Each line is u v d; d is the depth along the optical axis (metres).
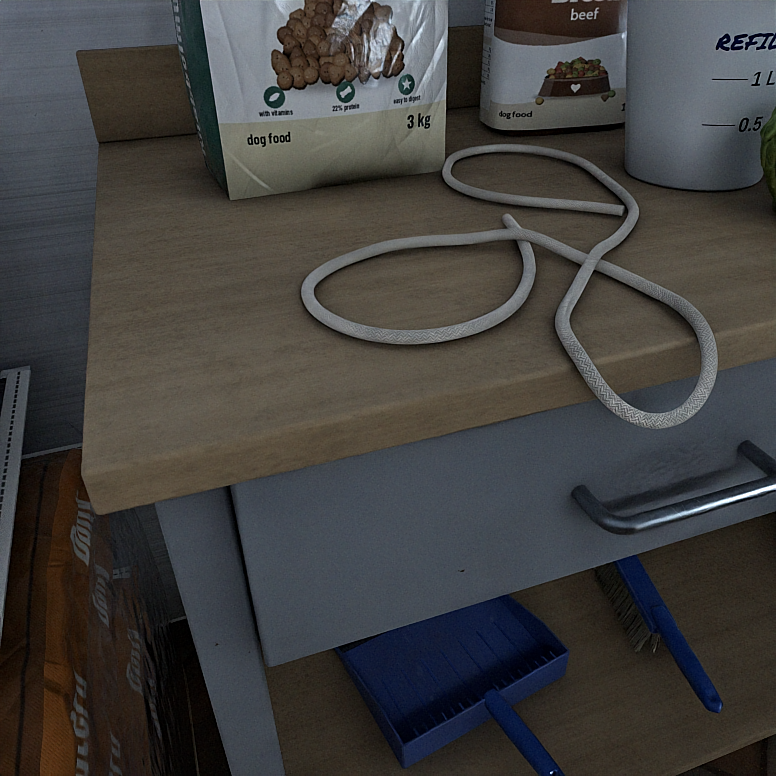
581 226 0.480
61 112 0.725
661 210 0.504
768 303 0.372
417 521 0.362
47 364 0.862
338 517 0.342
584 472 0.387
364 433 0.301
